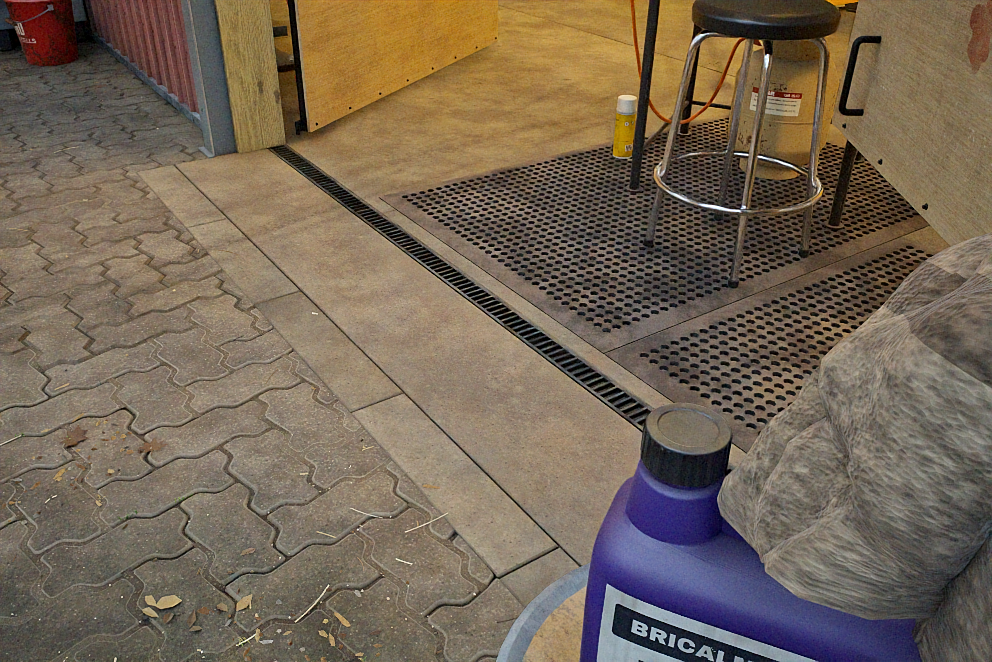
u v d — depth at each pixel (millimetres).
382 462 1585
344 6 3032
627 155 2921
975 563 273
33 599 1306
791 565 301
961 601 278
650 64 2476
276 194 2651
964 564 277
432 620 1280
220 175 2780
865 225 2479
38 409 1710
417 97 3534
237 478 1551
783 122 2623
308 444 1626
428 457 1597
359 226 2459
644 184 2729
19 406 1727
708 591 460
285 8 5007
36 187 2679
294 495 1506
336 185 2721
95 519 1454
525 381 1810
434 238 2397
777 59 2607
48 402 1730
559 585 754
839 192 2408
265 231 2424
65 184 2704
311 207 2570
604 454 1610
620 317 2027
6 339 1929
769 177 2775
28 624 1266
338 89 3115
